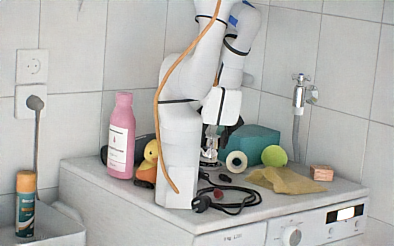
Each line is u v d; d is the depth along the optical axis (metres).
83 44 2.016
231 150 2.068
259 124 2.323
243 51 1.885
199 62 1.616
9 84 1.902
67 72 2.004
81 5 1.970
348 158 2.073
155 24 2.154
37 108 1.897
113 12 2.055
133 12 2.097
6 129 1.925
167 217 1.663
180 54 1.662
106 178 1.865
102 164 1.981
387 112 1.962
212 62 1.641
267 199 1.809
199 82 1.621
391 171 1.967
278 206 1.764
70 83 2.017
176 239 1.645
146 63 2.164
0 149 1.926
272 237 1.759
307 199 1.834
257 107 2.323
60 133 2.031
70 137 2.055
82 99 2.053
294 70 2.197
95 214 1.885
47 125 2.000
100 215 1.868
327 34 2.093
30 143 1.979
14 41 1.885
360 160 2.042
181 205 1.691
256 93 2.322
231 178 1.956
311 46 2.141
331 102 2.102
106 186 1.837
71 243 1.763
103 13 2.035
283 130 2.249
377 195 2.007
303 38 2.161
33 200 1.883
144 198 1.740
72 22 1.980
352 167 2.064
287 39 2.208
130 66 2.131
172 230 1.653
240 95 1.953
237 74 1.907
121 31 2.085
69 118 2.039
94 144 2.110
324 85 2.116
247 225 1.699
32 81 1.918
